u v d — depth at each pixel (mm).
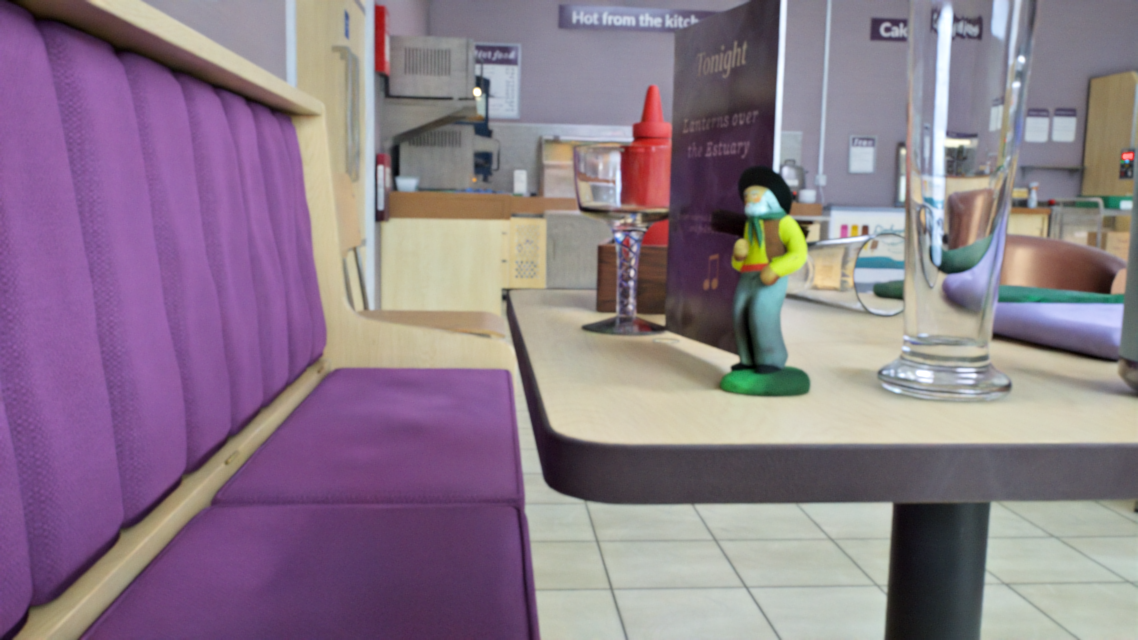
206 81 1575
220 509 1217
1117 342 635
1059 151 8861
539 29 8330
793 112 8607
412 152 5466
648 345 678
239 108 1655
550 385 522
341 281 2249
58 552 865
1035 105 8789
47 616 863
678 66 662
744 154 573
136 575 1032
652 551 2346
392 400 1870
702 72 626
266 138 1831
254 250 1645
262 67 2342
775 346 512
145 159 1210
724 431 425
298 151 2136
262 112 1862
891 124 8696
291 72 2619
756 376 509
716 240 611
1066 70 8774
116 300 1034
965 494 417
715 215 554
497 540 1113
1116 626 1977
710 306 620
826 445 408
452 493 1304
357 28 3985
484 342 2294
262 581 958
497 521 1182
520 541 1140
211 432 1315
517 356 730
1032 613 2032
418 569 993
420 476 1345
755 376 509
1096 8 8727
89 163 1011
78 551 901
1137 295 522
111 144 1062
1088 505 2793
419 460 1407
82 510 908
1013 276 3589
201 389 1285
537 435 476
